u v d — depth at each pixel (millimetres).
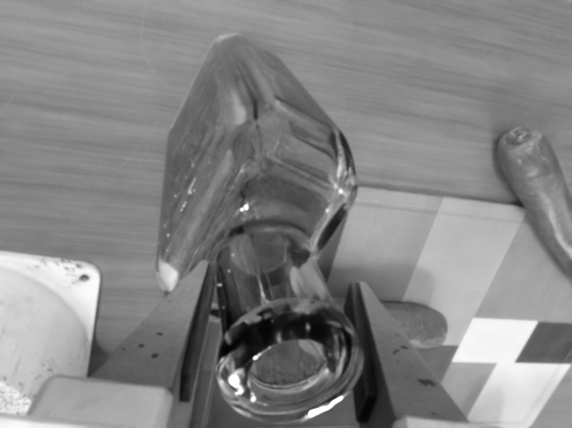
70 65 213
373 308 101
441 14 231
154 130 234
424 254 301
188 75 224
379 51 235
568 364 385
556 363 382
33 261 251
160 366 76
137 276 273
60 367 235
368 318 98
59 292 262
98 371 73
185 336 84
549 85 261
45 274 256
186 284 99
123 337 293
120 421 63
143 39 213
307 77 235
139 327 84
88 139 230
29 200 240
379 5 224
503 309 339
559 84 262
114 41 211
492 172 282
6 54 206
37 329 233
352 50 232
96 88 220
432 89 250
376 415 84
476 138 269
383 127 255
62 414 63
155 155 240
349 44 230
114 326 288
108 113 226
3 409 206
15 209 241
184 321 88
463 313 334
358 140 256
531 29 243
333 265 292
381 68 239
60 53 210
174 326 86
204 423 341
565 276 334
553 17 242
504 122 267
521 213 299
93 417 63
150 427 63
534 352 370
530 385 390
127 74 219
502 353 363
